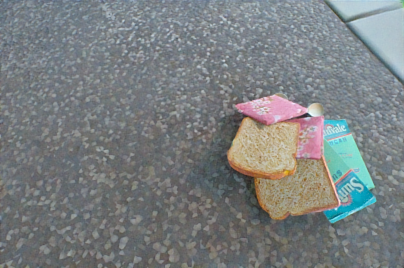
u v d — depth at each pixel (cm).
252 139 49.6
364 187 41.6
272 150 46.6
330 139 53.2
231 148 49.1
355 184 42.5
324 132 54.3
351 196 42.3
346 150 51.6
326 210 44.0
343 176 44.0
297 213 44.9
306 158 45.1
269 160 45.1
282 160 44.5
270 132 50.0
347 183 43.2
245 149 48.1
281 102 57.9
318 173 45.2
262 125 51.9
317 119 50.1
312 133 48.2
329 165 45.9
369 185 47.7
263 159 45.5
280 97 61.0
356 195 41.8
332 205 42.0
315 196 44.2
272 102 58.2
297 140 47.1
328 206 42.3
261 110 54.5
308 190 45.2
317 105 61.4
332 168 45.5
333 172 45.1
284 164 43.9
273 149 46.7
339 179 44.2
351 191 42.5
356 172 49.0
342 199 43.0
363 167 49.7
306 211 44.1
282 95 62.7
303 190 45.7
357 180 42.5
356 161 50.3
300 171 47.3
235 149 48.6
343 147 52.0
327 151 47.1
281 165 43.7
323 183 44.1
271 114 52.1
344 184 43.5
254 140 49.3
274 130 50.2
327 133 54.1
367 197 40.8
